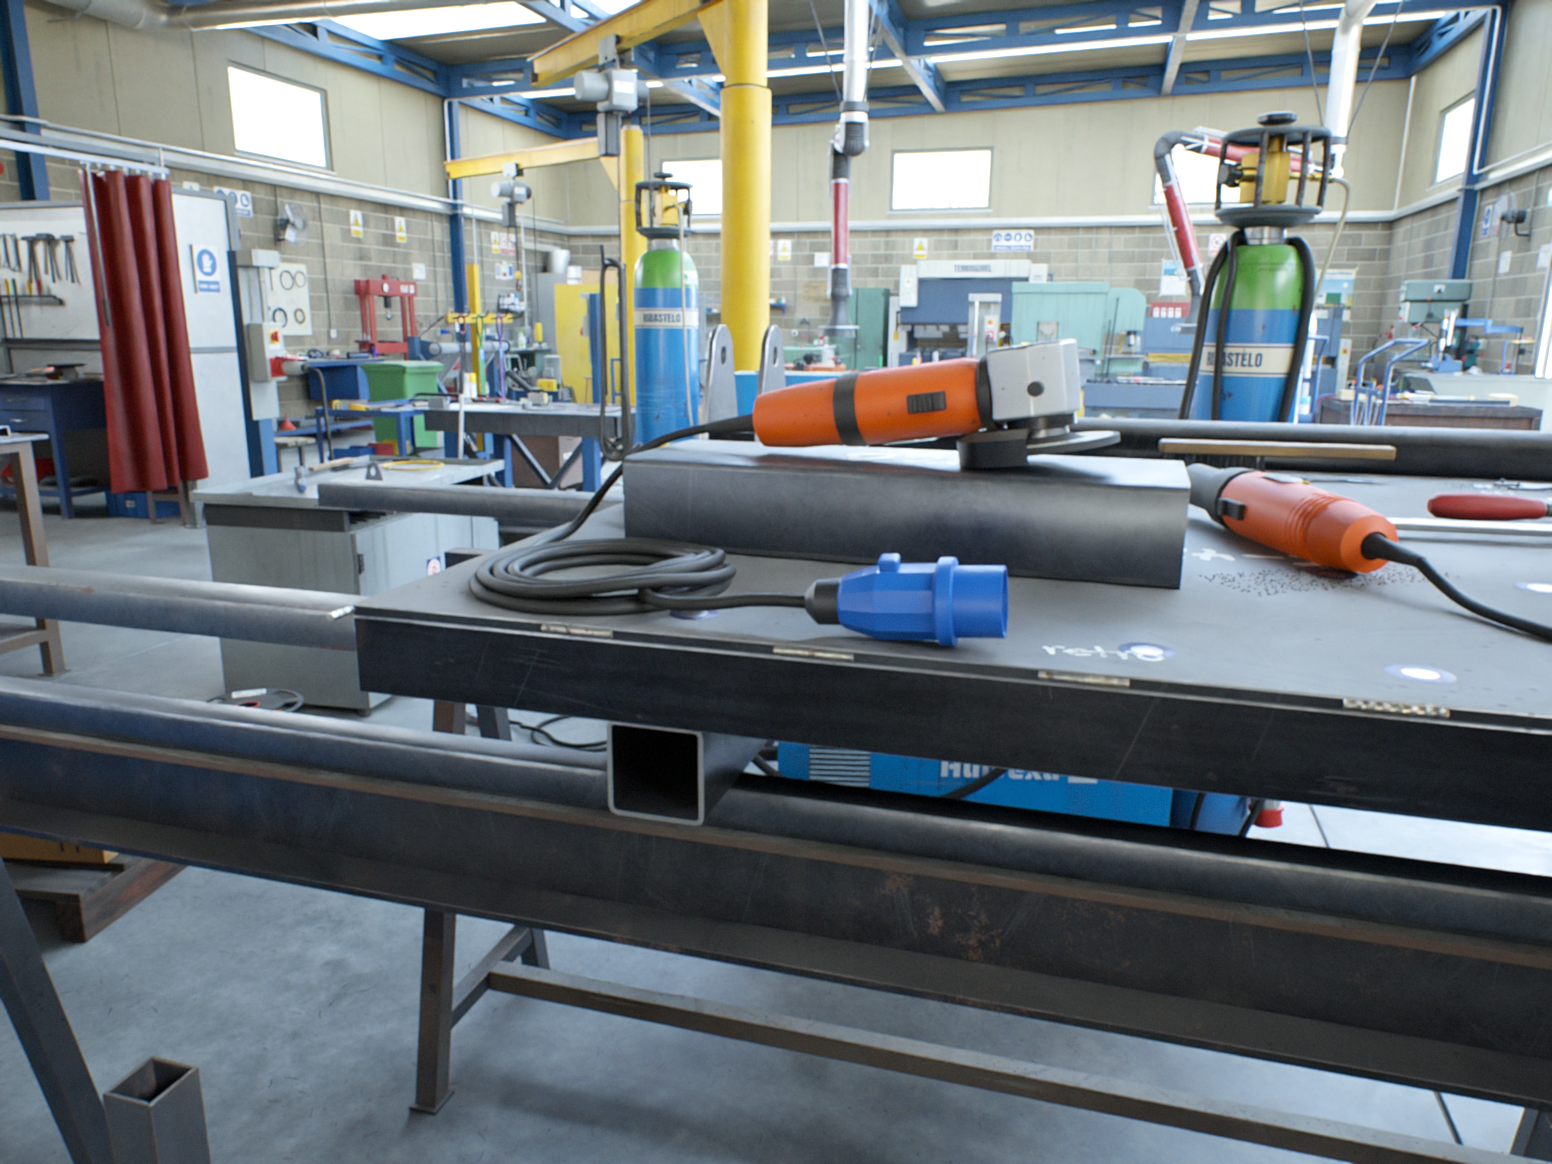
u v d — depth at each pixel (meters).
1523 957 0.744
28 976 1.352
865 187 16.854
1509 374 9.779
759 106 5.833
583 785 0.946
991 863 0.853
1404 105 14.603
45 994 1.376
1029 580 0.841
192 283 6.810
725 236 6.016
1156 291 15.969
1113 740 0.624
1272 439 1.504
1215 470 1.086
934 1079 1.773
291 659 3.664
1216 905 0.803
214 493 3.550
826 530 0.890
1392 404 7.458
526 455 6.755
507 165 12.727
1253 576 0.860
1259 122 2.211
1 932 1.312
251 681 3.720
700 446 1.018
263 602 1.015
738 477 0.904
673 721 0.704
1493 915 0.753
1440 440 1.450
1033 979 0.898
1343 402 7.673
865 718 0.665
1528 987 0.798
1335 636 0.696
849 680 0.663
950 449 1.625
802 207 17.199
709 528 0.923
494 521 4.446
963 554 0.857
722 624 0.713
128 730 1.088
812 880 0.950
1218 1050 0.822
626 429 3.805
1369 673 0.622
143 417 6.315
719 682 0.689
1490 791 0.572
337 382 12.270
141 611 1.055
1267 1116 1.641
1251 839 0.820
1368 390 6.491
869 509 0.874
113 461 6.283
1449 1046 0.819
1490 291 10.921
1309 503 0.901
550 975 1.981
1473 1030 0.816
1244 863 0.795
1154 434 1.548
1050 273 16.331
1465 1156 1.565
